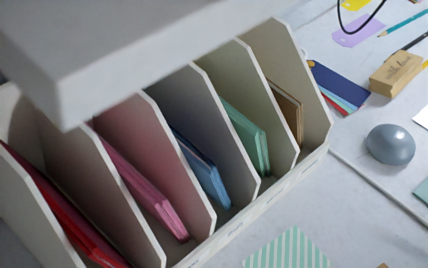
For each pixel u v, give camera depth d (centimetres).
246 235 50.0
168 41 14.7
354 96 63.4
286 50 51.8
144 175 48.7
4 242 46.3
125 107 44.6
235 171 48.0
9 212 44.0
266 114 49.8
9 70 14.3
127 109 44.6
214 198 49.6
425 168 58.5
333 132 60.2
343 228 51.9
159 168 45.8
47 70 12.8
